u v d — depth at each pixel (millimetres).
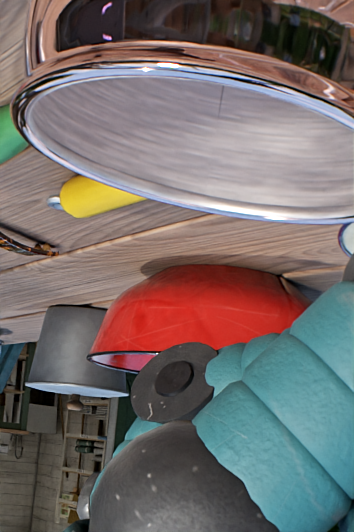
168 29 135
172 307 669
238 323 650
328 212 197
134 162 212
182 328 659
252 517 66
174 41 135
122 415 6919
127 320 695
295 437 66
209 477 67
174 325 662
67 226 633
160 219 583
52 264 787
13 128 376
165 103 217
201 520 66
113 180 208
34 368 1033
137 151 213
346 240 494
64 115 198
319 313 68
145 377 104
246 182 213
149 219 587
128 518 68
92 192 473
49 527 10878
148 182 212
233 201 212
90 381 1000
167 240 645
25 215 612
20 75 357
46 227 643
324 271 678
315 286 737
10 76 360
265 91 132
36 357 1036
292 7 129
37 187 536
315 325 68
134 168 212
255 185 212
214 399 73
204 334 651
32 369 1039
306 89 131
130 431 102
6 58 340
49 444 11072
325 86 134
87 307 1011
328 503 67
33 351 8501
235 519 66
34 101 162
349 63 134
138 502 68
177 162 215
